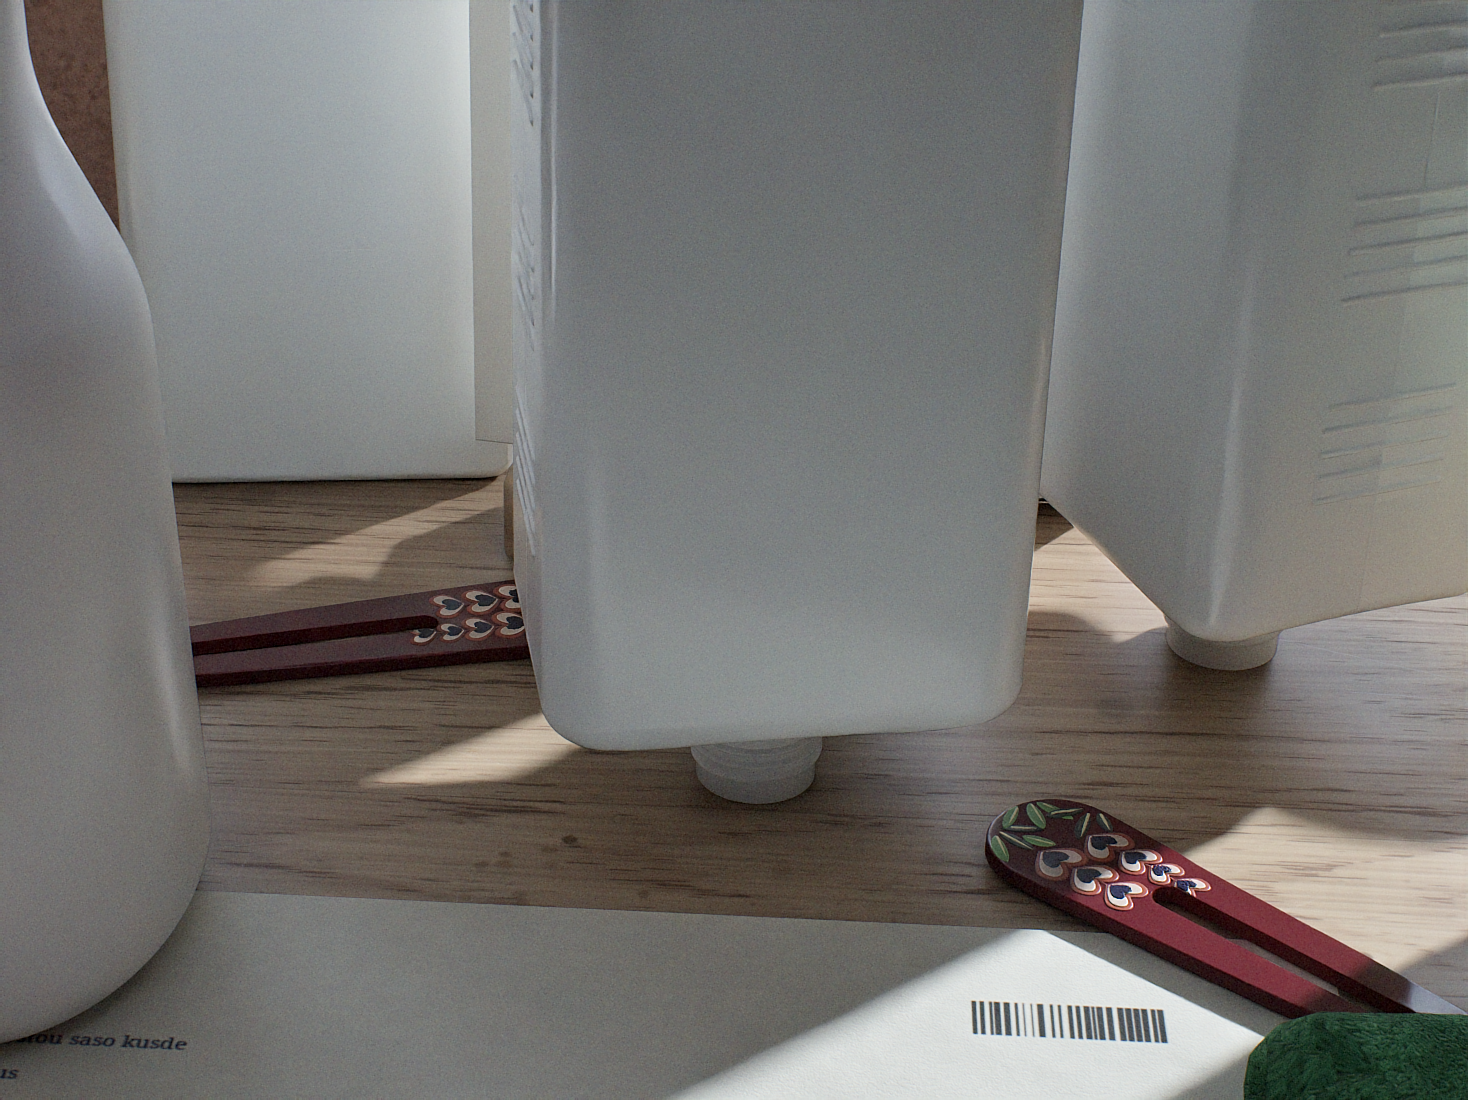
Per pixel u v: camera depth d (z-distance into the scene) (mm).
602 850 574
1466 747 615
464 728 610
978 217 507
